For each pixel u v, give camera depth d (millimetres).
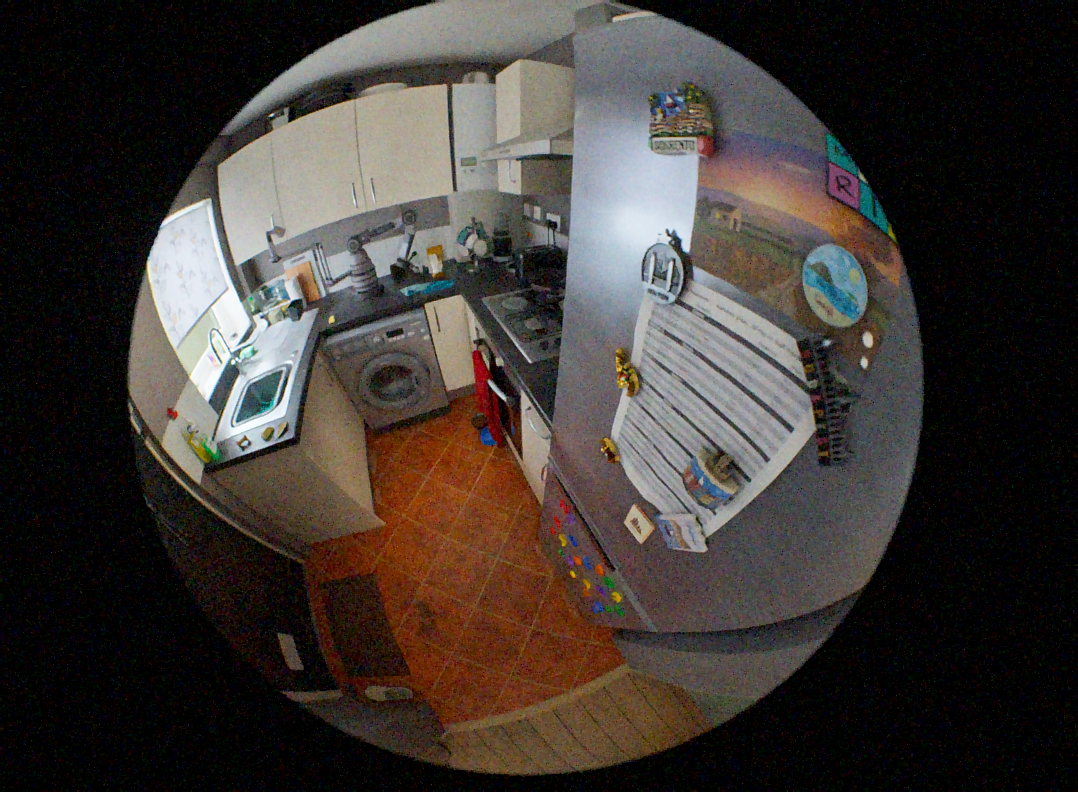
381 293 1515
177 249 398
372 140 922
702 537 260
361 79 714
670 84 113
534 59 838
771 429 168
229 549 567
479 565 1250
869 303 68
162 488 280
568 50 634
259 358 1103
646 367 302
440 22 341
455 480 1624
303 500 957
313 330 1247
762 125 77
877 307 62
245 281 1096
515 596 1130
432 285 1502
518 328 1172
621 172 223
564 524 808
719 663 276
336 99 649
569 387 505
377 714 382
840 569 81
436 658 847
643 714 536
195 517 435
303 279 1427
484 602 1101
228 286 961
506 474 1661
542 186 1099
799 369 136
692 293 212
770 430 169
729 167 125
